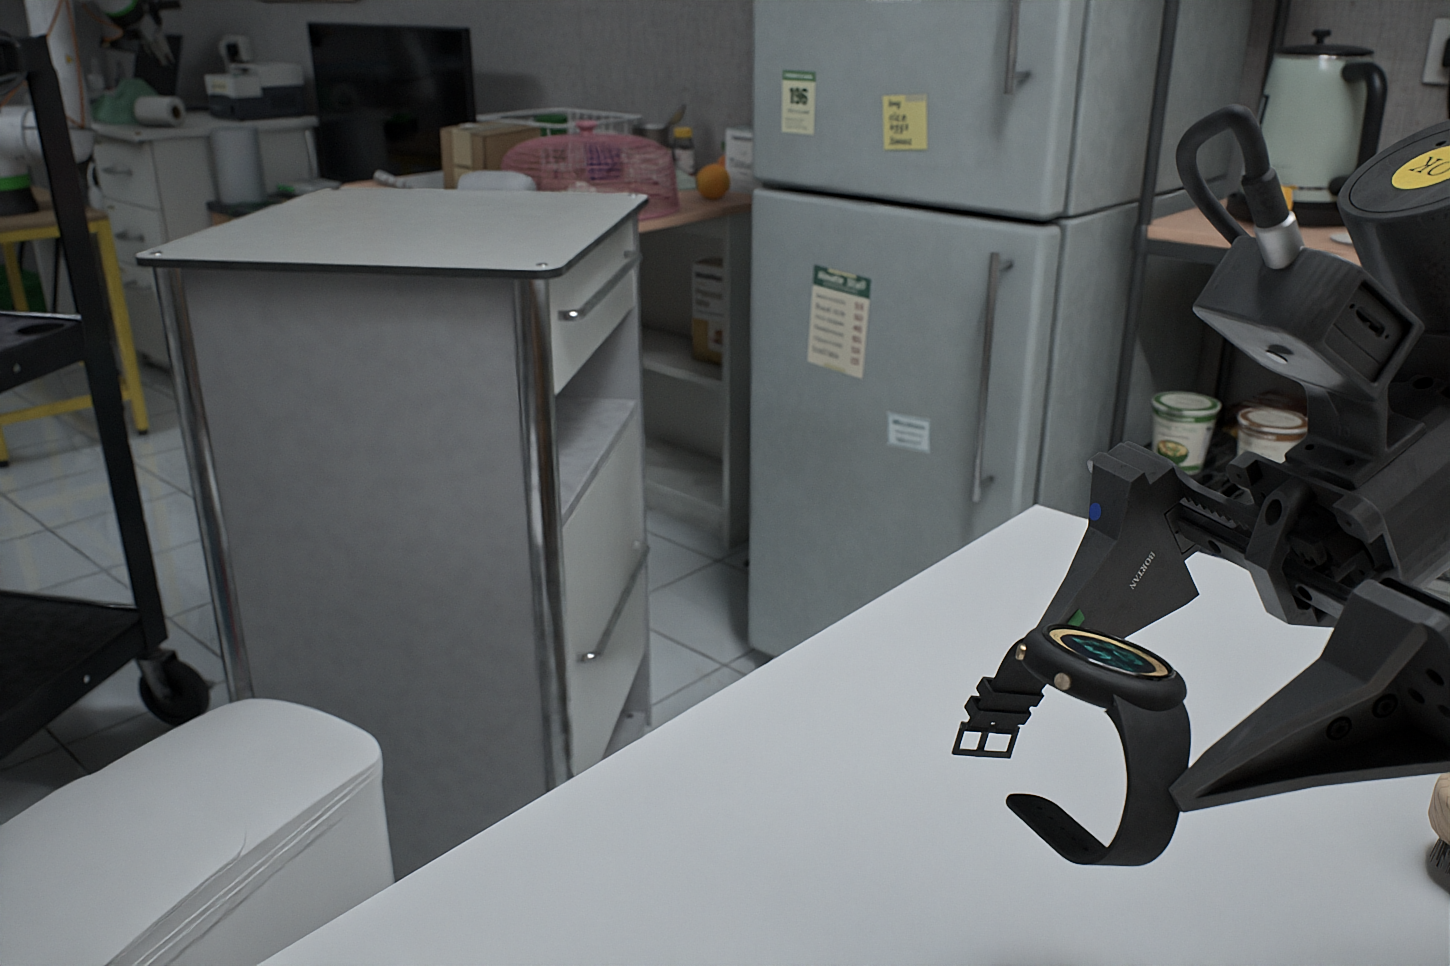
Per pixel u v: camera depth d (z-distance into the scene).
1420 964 0.504
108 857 0.933
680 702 2.058
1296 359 0.359
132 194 3.527
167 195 3.458
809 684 0.706
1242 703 0.686
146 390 3.653
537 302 1.166
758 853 0.569
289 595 1.339
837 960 0.507
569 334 1.279
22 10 4.468
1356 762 0.352
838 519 1.910
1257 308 0.348
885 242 1.703
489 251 1.222
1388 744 0.356
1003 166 1.546
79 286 1.717
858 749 0.646
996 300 1.606
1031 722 0.669
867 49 1.637
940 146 1.600
